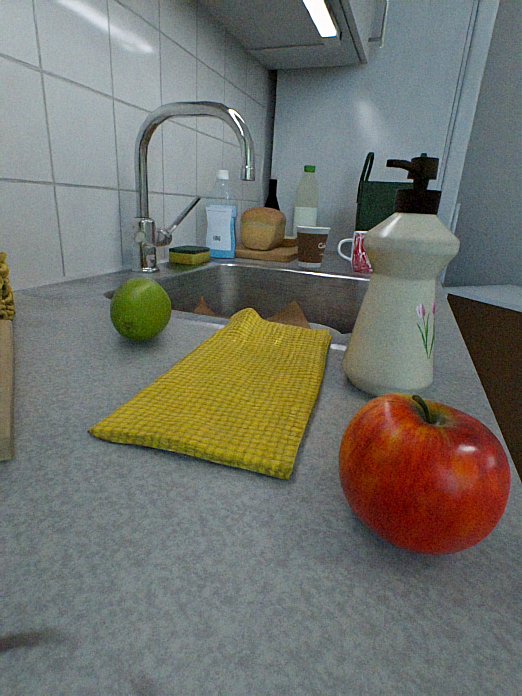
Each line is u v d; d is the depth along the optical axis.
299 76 1.288
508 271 1.811
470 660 0.129
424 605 0.146
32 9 0.528
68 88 0.601
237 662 0.124
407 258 0.269
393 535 0.157
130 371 0.328
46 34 0.553
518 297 1.395
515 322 1.285
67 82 0.598
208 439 0.224
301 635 0.133
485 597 0.150
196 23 0.878
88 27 0.616
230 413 0.259
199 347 0.377
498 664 0.128
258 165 1.352
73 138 0.625
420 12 1.129
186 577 0.151
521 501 0.203
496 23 1.570
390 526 0.155
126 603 0.140
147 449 0.227
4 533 0.166
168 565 0.156
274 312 0.930
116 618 0.135
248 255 1.050
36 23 0.537
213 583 0.149
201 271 0.850
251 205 1.354
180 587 0.147
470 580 0.157
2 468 0.204
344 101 1.264
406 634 0.135
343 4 0.852
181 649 0.127
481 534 0.148
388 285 0.287
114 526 0.172
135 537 0.168
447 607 0.146
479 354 1.412
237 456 0.212
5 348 0.316
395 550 0.169
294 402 0.274
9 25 0.504
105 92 0.670
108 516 0.178
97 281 0.653
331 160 1.330
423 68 1.165
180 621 0.135
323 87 1.273
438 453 0.145
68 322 0.443
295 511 0.187
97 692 0.114
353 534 0.176
